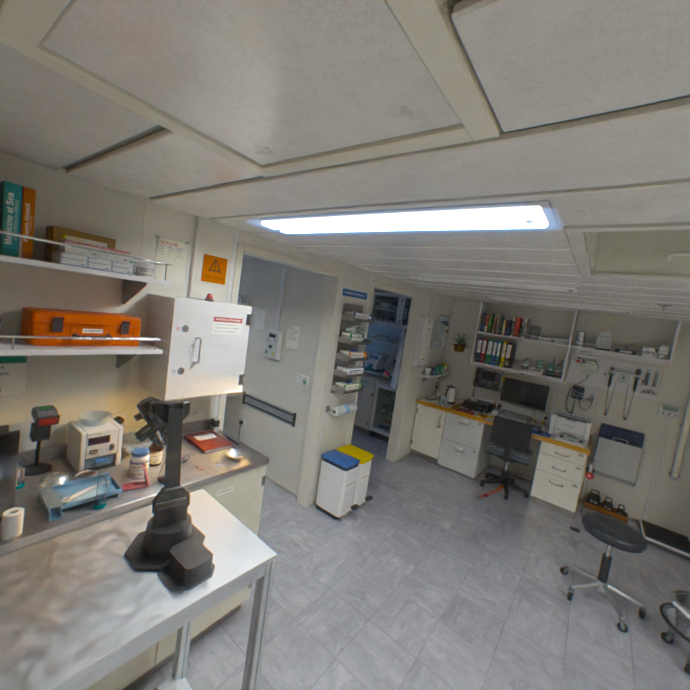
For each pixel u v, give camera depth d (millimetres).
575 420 3612
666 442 3511
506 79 512
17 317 1337
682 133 583
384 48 490
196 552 984
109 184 1430
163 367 1582
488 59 480
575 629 2144
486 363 4336
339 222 1426
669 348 3326
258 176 1079
